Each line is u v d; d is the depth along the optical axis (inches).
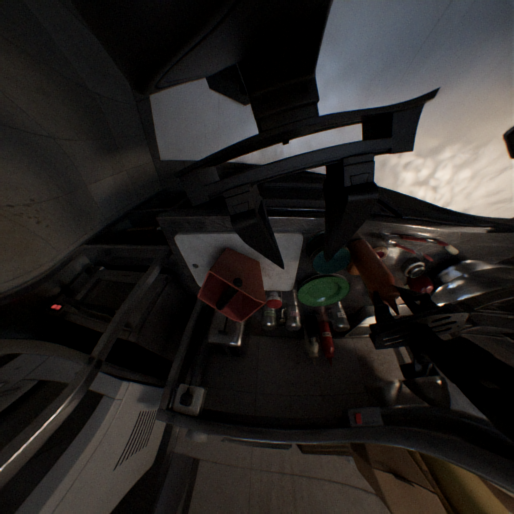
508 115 8.73
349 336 28.03
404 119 2.17
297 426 17.49
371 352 26.98
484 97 8.20
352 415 12.13
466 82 7.82
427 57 7.27
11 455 5.88
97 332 15.32
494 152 9.87
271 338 30.89
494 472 9.80
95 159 22.16
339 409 20.43
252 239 4.33
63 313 15.43
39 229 15.67
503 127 9.05
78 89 18.40
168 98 9.73
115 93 22.93
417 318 6.89
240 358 27.99
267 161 13.28
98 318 14.92
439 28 6.86
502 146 9.66
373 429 10.89
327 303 21.77
